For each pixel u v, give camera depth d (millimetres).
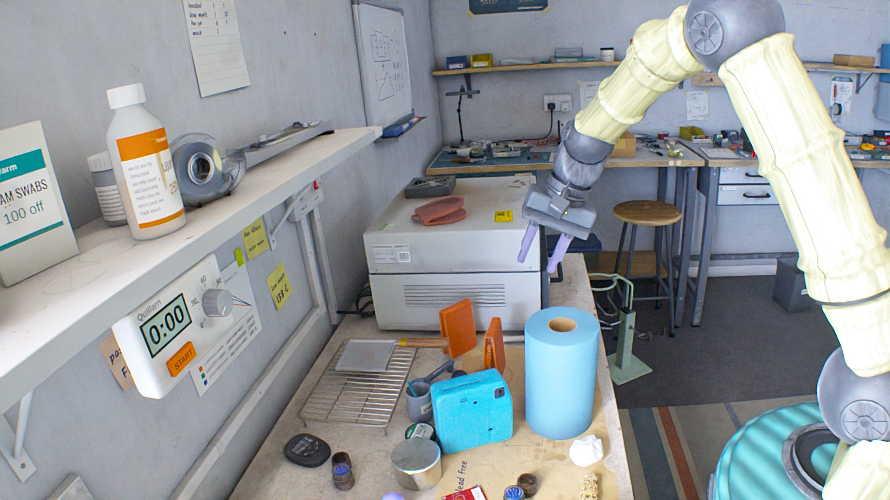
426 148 2322
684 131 2379
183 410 638
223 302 391
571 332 709
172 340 345
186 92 659
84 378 471
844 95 2187
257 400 810
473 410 726
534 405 754
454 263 1018
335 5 1216
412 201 1218
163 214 391
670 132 2497
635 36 488
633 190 2666
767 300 2418
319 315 1083
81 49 462
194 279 377
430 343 936
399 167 1839
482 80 2583
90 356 483
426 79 2357
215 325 403
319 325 1117
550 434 752
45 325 254
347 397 917
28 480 378
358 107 1401
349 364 956
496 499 658
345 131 876
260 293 869
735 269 2712
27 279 335
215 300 383
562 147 702
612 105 576
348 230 1315
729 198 2019
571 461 707
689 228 2109
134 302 308
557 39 2422
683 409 1777
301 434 805
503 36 2468
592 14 2335
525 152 2303
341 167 1272
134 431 539
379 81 1563
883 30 1989
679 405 1807
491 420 742
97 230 449
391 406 882
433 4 2461
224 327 416
